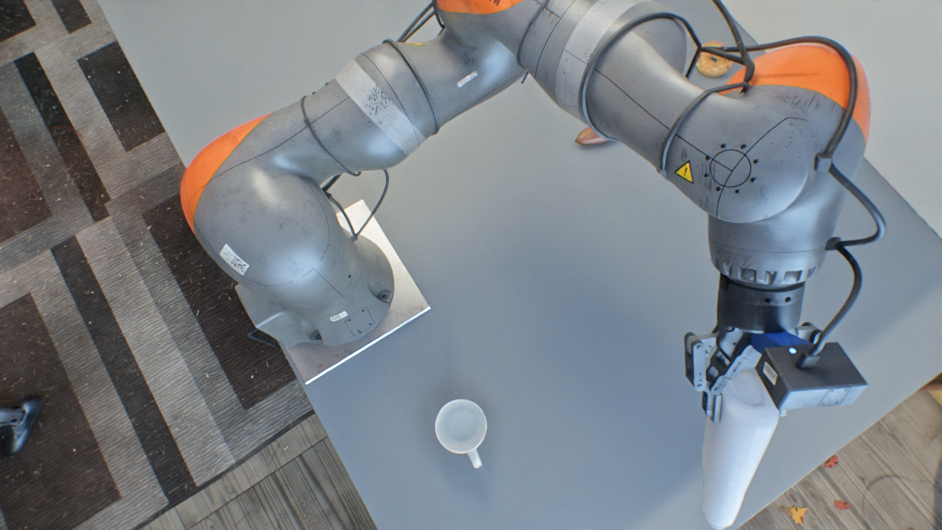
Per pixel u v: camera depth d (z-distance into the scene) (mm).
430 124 662
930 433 1760
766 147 391
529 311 1055
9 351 1826
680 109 430
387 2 1270
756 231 452
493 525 944
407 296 1048
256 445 1739
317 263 665
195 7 1264
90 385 1794
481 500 955
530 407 1002
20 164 2029
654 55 463
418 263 1083
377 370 1021
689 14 1262
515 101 1193
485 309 1056
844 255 438
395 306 1042
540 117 1181
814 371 437
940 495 1706
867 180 1139
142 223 1961
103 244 1938
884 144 1099
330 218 684
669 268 1081
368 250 981
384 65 617
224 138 667
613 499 956
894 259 1088
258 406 1775
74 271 1908
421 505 953
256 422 1760
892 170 1114
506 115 1182
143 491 1699
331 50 1231
